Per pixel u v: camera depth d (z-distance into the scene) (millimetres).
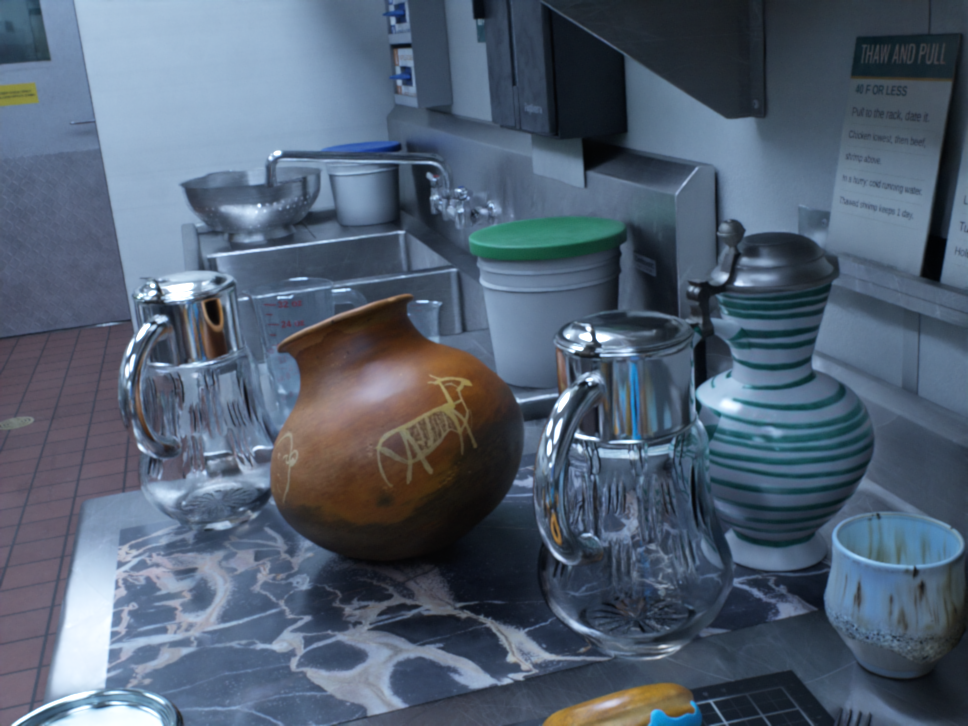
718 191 1302
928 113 898
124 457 3862
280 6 2849
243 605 915
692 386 752
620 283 1497
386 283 2127
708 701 732
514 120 1650
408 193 2836
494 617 863
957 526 916
